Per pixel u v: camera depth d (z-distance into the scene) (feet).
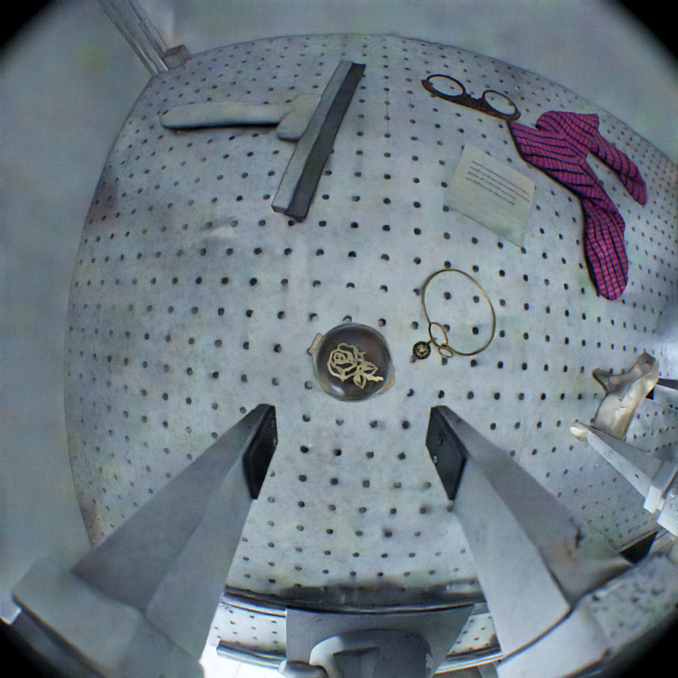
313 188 0.666
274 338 0.701
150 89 0.777
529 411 0.660
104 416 0.722
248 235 0.715
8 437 0.451
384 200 0.712
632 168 0.577
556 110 0.683
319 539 0.676
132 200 0.745
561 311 0.664
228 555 0.169
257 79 0.743
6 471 0.411
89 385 0.729
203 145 0.738
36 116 0.346
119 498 0.715
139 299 0.727
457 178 0.691
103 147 0.715
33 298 0.575
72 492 0.700
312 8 0.595
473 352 0.676
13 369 0.501
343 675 0.415
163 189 0.738
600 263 0.637
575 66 0.524
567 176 0.625
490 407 0.668
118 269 0.736
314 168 0.670
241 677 1.462
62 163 0.550
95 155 0.691
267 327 0.703
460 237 0.687
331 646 0.533
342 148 0.712
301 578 0.673
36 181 0.468
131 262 0.734
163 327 0.718
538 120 0.673
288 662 0.454
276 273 0.707
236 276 0.712
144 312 0.724
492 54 0.681
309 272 0.703
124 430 0.716
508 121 0.681
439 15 0.556
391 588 0.658
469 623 0.630
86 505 0.718
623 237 0.636
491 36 0.583
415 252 0.692
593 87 0.575
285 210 0.660
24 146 0.360
